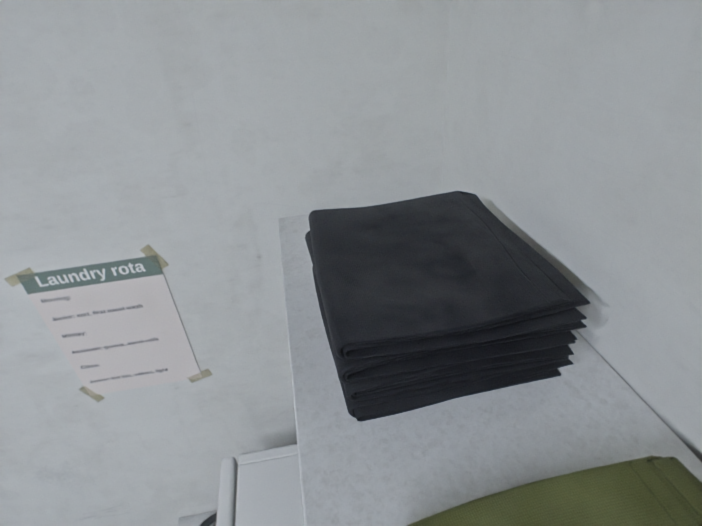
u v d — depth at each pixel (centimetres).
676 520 19.9
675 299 26.8
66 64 49.1
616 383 31.9
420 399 30.5
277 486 72.3
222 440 90.8
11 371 71.8
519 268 32.0
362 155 61.3
